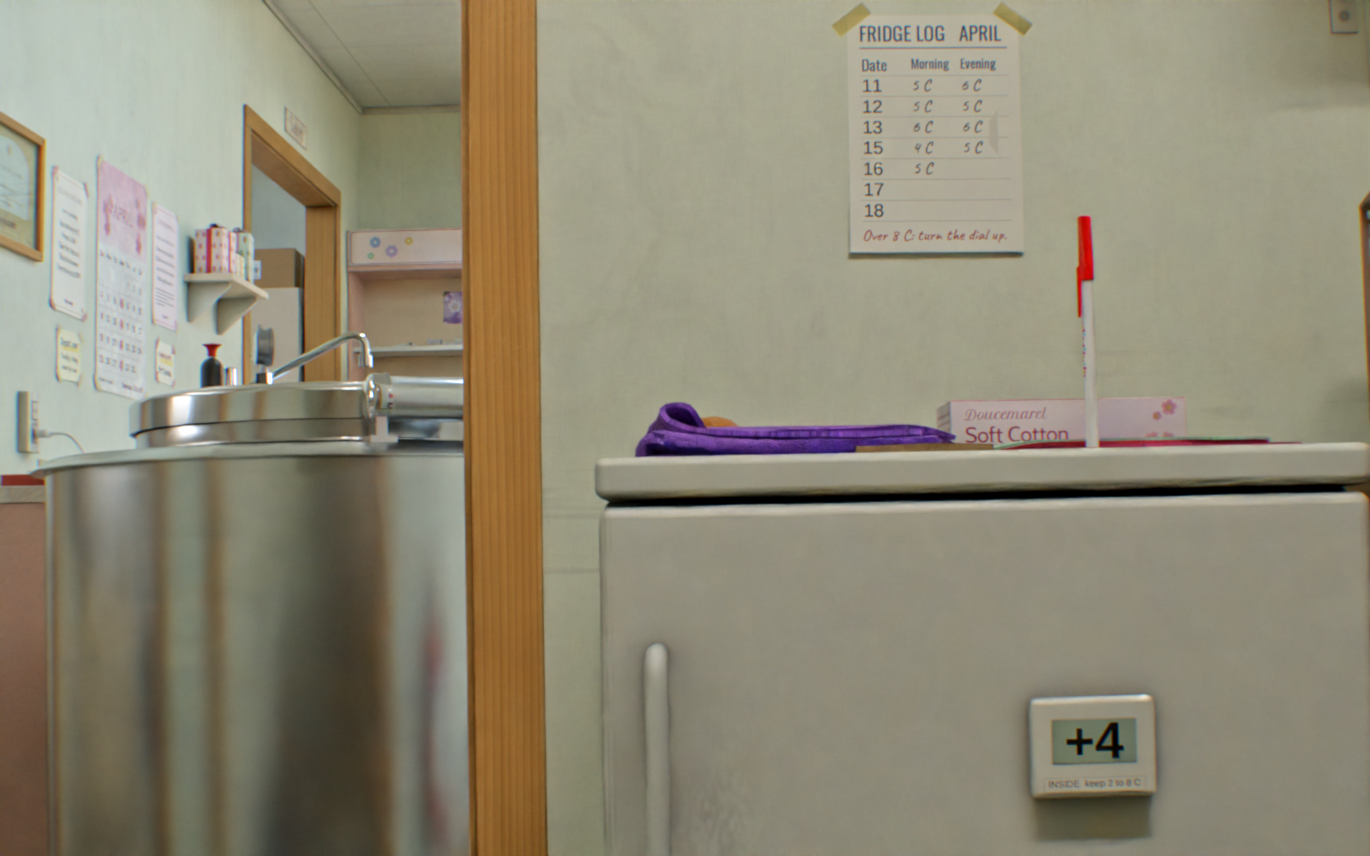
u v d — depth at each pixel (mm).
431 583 2443
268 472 2426
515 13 1700
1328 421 1658
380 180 7308
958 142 1686
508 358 1679
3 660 3355
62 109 4084
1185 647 1171
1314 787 1162
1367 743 1162
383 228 7295
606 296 1690
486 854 1651
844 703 1177
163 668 2447
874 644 1178
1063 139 1684
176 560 2448
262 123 5780
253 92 5724
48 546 2664
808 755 1175
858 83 1692
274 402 2553
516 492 1671
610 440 1682
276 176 6306
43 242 3965
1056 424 1504
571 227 1696
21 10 3841
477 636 1664
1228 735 1166
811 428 1417
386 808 2406
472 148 1693
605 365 1686
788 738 1177
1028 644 1175
